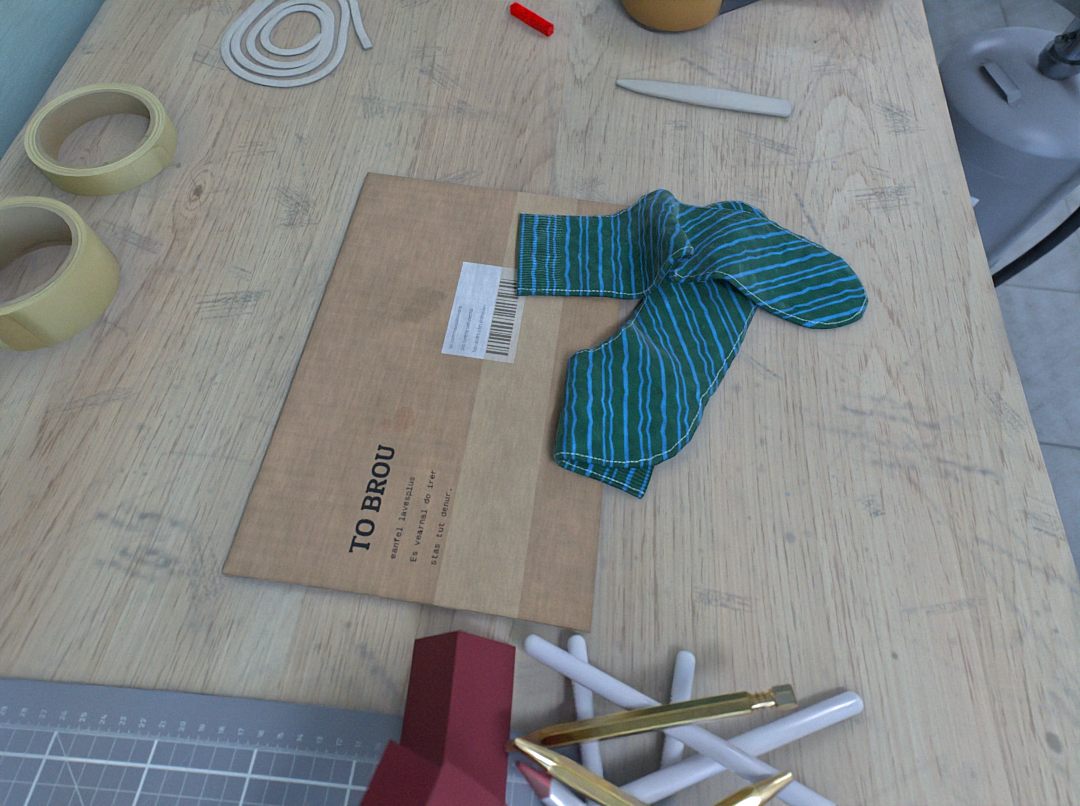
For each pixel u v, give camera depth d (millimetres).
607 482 462
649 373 488
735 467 476
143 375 504
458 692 362
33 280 542
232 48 670
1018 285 1431
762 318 534
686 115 640
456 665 364
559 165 608
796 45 688
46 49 665
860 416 497
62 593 435
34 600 433
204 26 688
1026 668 423
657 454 469
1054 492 1225
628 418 478
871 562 449
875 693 414
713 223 559
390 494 459
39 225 537
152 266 550
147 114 620
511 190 593
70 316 506
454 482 463
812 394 504
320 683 411
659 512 460
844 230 577
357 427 481
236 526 453
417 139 620
